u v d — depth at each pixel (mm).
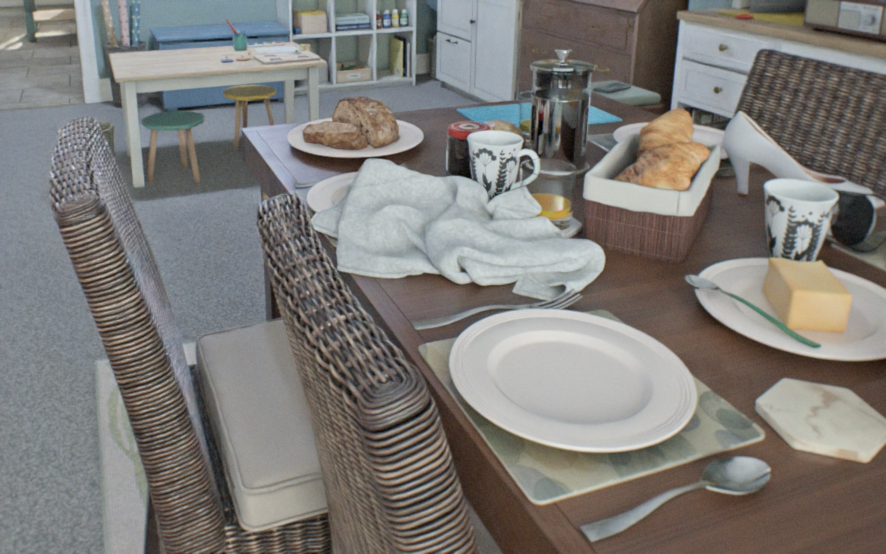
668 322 891
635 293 957
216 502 1008
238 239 2944
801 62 1585
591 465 661
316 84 3670
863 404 722
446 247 987
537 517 613
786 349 803
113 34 4878
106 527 1591
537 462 666
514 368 787
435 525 550
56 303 2499
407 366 547
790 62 1608
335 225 1117
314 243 752
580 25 3705
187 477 977
